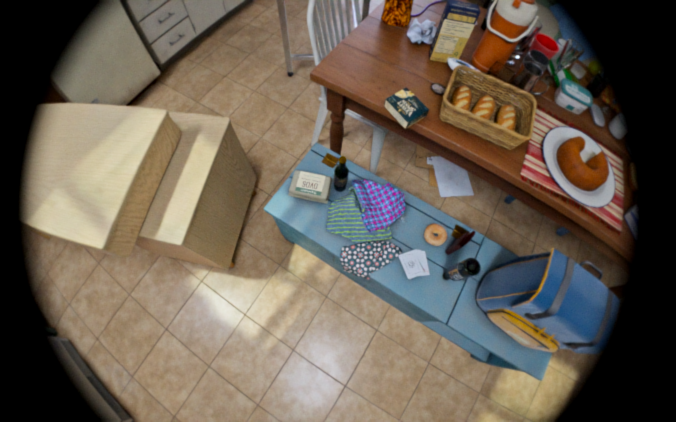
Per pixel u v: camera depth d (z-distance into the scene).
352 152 1.703
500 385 1.206
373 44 0.976
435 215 1.051
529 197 0.862
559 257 0.643
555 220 0.866
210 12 1.974
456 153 0.908
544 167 0.778
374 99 0.869
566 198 0.741
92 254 1.430
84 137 0.837
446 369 1.241
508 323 0.758
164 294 1.360
